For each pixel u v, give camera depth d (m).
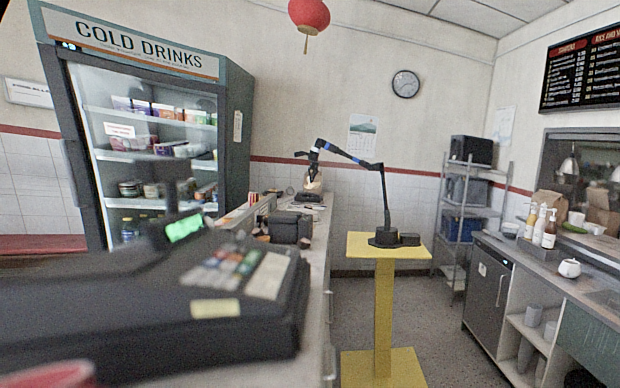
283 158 2.483
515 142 2.832
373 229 3.089
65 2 1.698
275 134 2.396
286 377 0.515
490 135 3.289
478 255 2.255
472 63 3.157
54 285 0.388
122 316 0.423
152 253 0.491
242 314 0.509
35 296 0.381
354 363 1.792
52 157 1.804
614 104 1.721
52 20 1.345
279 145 2.438
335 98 2.586
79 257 0.446
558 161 3.106
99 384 0.419
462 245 3.083
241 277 0.561
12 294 0.373
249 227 1.238
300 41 2.292
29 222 1.831
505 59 3.061
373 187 2.987
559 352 1.496
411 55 2.823
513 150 2.858
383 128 2.889
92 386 0.376
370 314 2.460
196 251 0.572
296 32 2.256
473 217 3.064
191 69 1.575
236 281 0.535
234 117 1.864
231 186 1.932
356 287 2.896
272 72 2.250
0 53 1.640
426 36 2.838
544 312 1.994
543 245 1.860
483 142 2.921
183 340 0.453
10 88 1.677
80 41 1.389
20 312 0.379
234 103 1.835
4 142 1.719
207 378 0.469
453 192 3.002
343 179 2.818
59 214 1.872
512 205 2.836
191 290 0.459
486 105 3.369
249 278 0.576
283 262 0.727
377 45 2.635
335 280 2.944
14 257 1.609
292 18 1.766
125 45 1.448
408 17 2.694
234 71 1.773
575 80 2.026
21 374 0.383
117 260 0.450
